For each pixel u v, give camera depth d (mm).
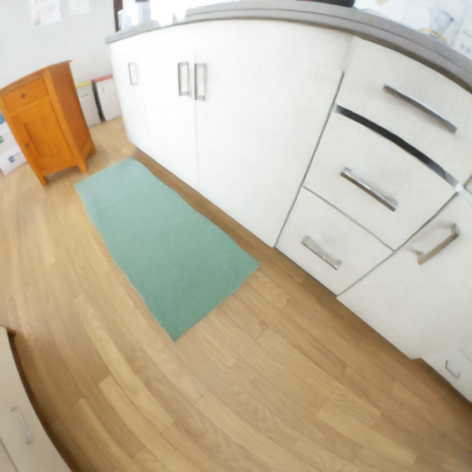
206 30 351
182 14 313
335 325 672
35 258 647
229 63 379
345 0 164
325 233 528
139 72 622
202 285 705
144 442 364
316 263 627
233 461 367
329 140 364
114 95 1469
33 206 827
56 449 224
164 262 742
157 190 980
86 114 1376
